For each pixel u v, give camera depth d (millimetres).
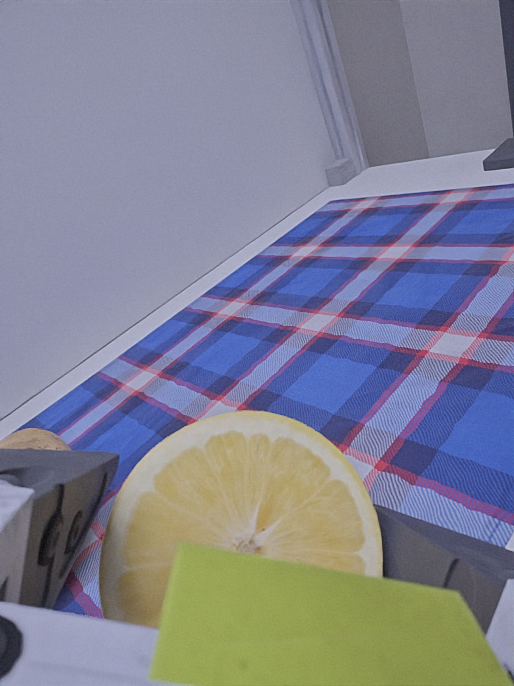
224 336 403
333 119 634
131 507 109
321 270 439
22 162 414
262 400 308
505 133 808
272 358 346
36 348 445
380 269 397
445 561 89
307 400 291
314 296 402
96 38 438
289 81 591
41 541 77
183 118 506
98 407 383
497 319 287
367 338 322
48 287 444
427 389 260
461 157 557
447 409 243
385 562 116
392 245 428
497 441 216
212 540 109
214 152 537
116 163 467
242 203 573
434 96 851
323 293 400
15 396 440
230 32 527
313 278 432
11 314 427
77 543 103
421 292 343
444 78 822
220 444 116
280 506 113
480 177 485
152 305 516
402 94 842
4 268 418
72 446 349
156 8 469
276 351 352
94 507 114
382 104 811
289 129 602
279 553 110
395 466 225
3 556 60
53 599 90
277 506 113
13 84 401
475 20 741
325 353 326
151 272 509
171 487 112
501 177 465
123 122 465
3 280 418
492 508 191
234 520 111
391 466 226
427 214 455
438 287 340
